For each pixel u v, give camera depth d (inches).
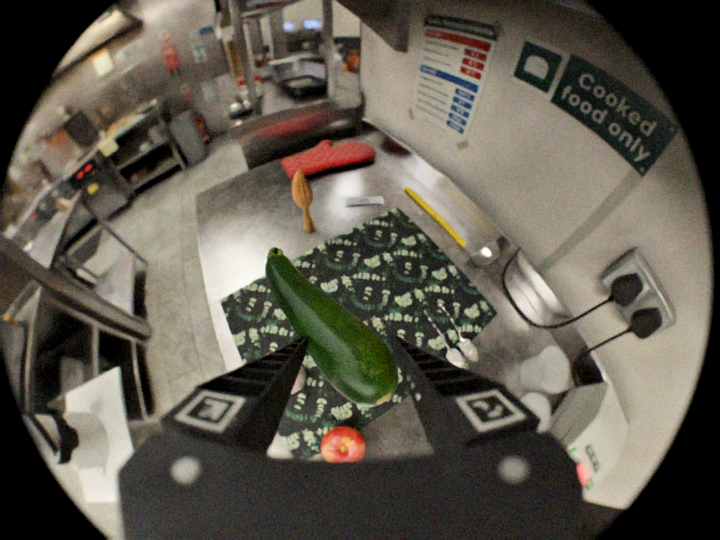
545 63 7.17
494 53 9.67
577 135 8.32
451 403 2.49
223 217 20.88
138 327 42.86
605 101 5.35
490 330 15.28
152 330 48.06
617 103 4.73
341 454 10.27
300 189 15.23
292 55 86.38
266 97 25.93
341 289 16.92
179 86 68.94
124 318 38.44
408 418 12.40
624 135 5.36
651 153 4.22
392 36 14.61
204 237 19.57
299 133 26.51
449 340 14.94
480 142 15.93
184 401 2.20
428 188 22.95
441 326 15.48
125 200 69.82
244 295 16.51
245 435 1.98
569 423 8.81
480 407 2.28
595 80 5.11
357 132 33.04
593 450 6.22
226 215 21.01
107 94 45.51
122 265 49.81
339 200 21.85
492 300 16.55
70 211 25.43
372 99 25.26
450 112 16.75
